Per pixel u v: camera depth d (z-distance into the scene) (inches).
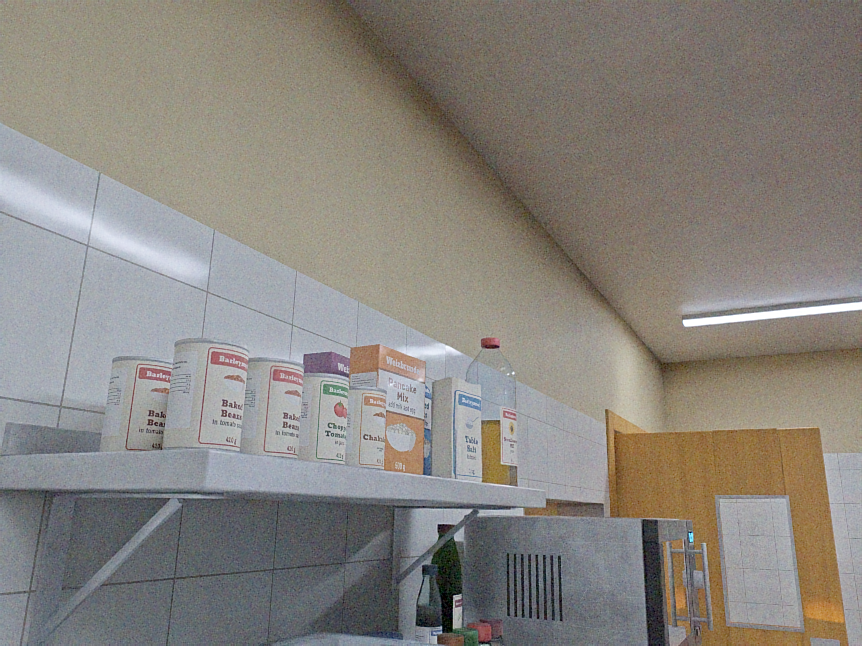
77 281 32.58
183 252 38.70
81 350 32.38
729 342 166.89
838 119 73.62
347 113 56.16
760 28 60.26
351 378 40.20
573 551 54.64
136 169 36.44
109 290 34.11
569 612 53.62
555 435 96.65
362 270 55.60
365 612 50.73
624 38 61.87
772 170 84.62
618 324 143.86
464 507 52.97
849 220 98.17
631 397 147.76
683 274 121.19
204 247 40.19
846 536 161.13
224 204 42.13
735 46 62.61
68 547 30.75
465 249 75.10
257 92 46.14
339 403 32.64
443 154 72.57
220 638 38.06
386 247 59.53
